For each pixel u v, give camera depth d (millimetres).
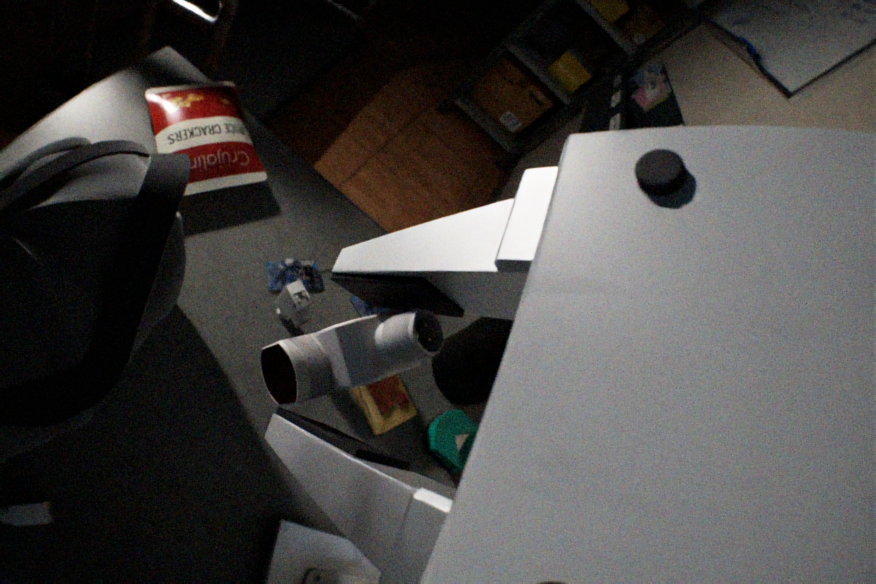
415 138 1797
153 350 292
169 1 474
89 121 303
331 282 419
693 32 1232
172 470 266
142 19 500
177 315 315
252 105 993
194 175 343
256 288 369
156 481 255
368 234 469
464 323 502
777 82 566
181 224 255
